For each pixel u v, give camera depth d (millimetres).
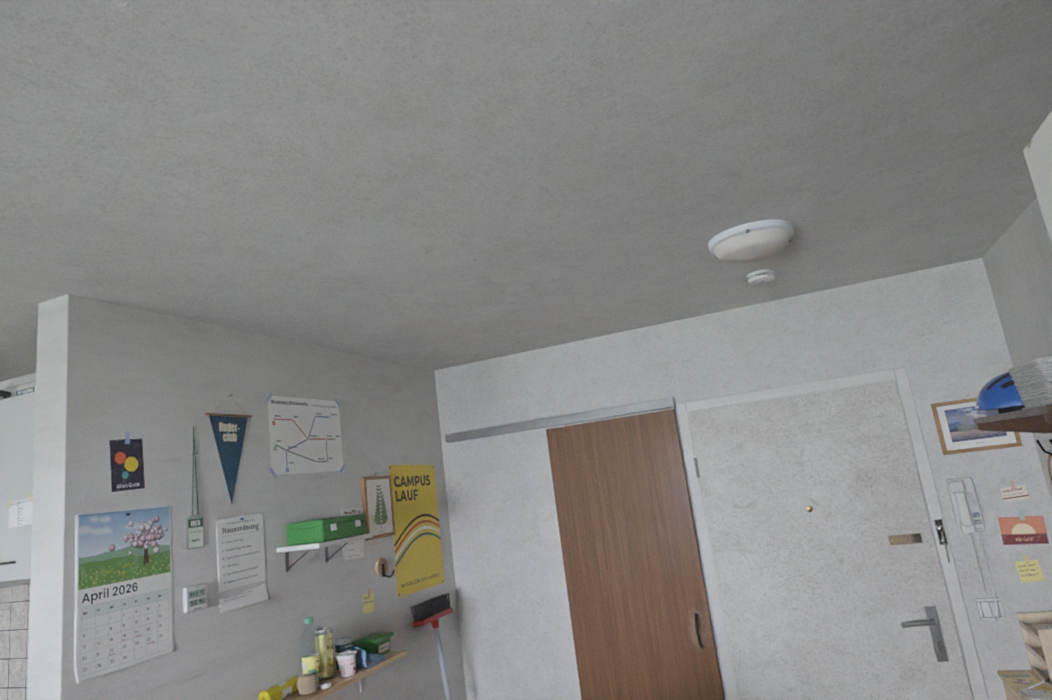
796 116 1408
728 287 2740
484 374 3606
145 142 1203
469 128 1293
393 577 3015
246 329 2461
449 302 2447
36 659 1720
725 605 2946
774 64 1210
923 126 1528
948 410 2737
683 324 3227
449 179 1492
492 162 1440
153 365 2095
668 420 3148
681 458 3099
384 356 3209
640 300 2768
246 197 1456
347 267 1958
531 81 1168
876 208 2029
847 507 2817
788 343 3029
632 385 3281
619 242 2040
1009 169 1853
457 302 2460
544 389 3458
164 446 2074
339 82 1104
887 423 2805
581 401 3371
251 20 942
